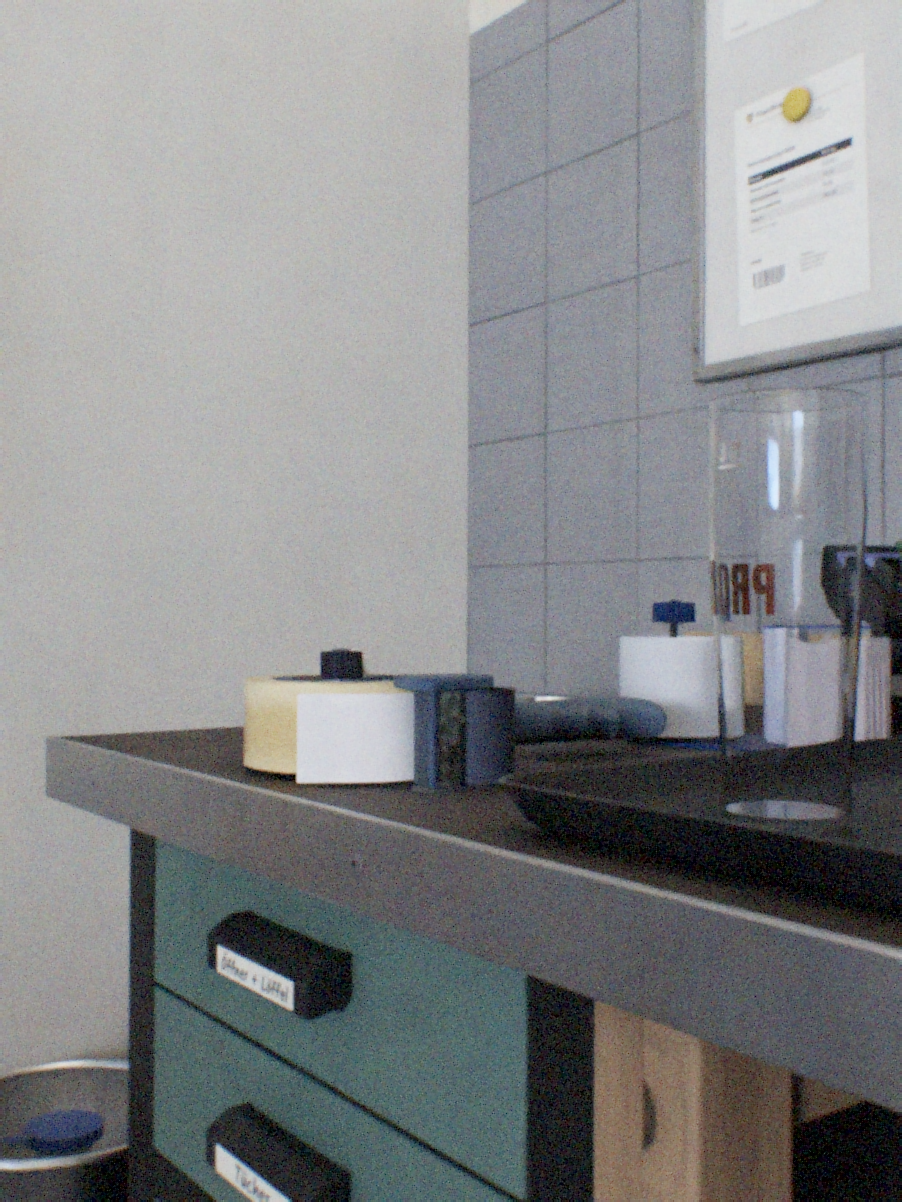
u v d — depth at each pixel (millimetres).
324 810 588
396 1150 638
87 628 1322
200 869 826
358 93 1517
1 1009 1269
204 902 821
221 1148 736
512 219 1540
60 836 1304
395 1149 639
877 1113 629
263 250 1443
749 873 433
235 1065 783
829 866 398
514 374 1535
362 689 680
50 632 1299
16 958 1278
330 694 655
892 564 848
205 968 819
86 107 1324
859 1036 352
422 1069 620
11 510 1277
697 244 1269
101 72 1333
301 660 1469
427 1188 616
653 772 592
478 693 653
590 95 1429
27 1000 1284
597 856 478
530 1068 554
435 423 1581
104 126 1335
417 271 1566
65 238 1310
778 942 375
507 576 1543
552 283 1479
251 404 1433
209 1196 815
